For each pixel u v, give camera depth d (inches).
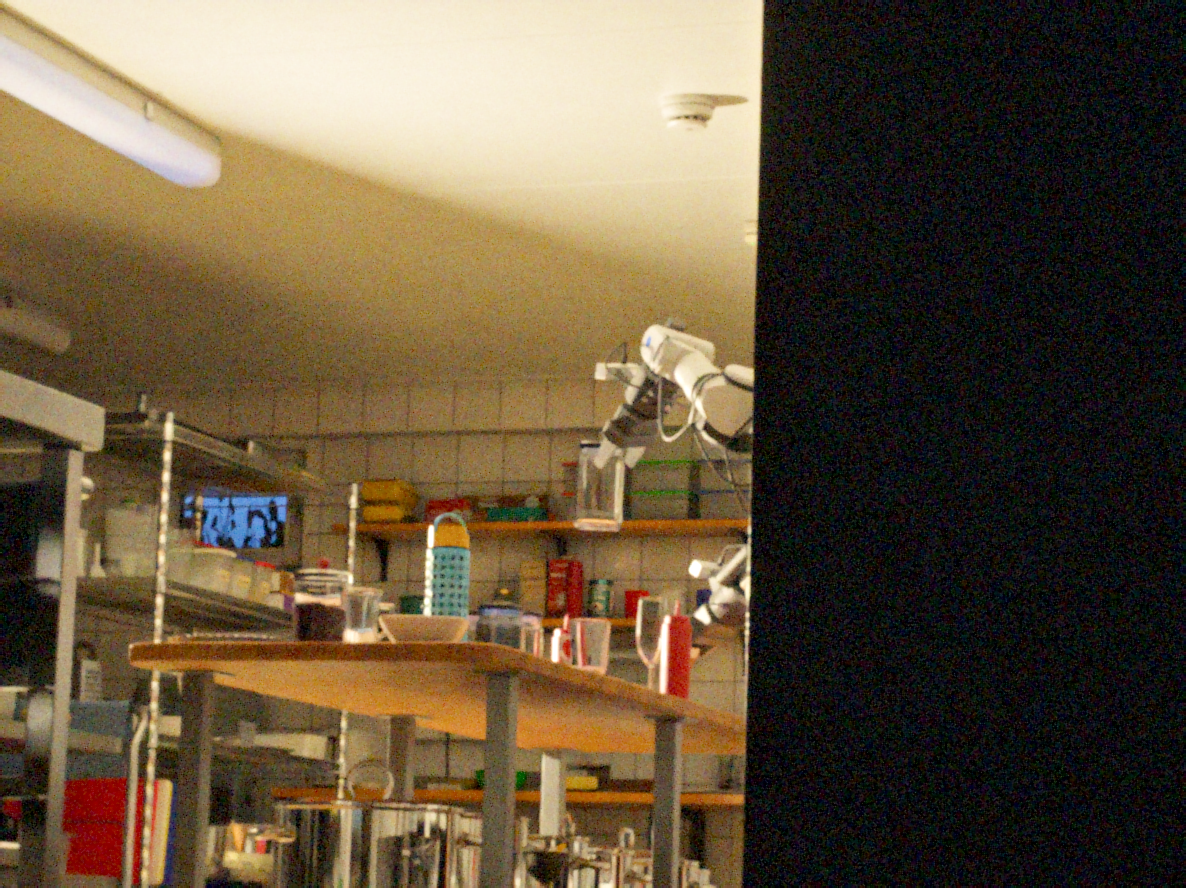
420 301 354.52
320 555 406.81
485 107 271.92
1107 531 53.35
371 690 211.46
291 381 408.05
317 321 368.04
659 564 392.17
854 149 56.89
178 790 199.67
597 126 277.00
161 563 298.22
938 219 55.83
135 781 289.07
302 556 407.60
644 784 382.97
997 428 54.65
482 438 402.29
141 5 245.48
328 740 386.99
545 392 397.20
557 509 397.57
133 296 357.09
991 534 54.41
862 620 55.40
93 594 315.71
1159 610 52.68
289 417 407.81
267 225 319.46
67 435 115.75
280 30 250.95
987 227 55.32
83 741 281.69
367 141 284.73
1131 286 53.80
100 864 298.46
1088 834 52.72
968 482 54.77
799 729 55.70
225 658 192.76
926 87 56.34
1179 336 53.23
